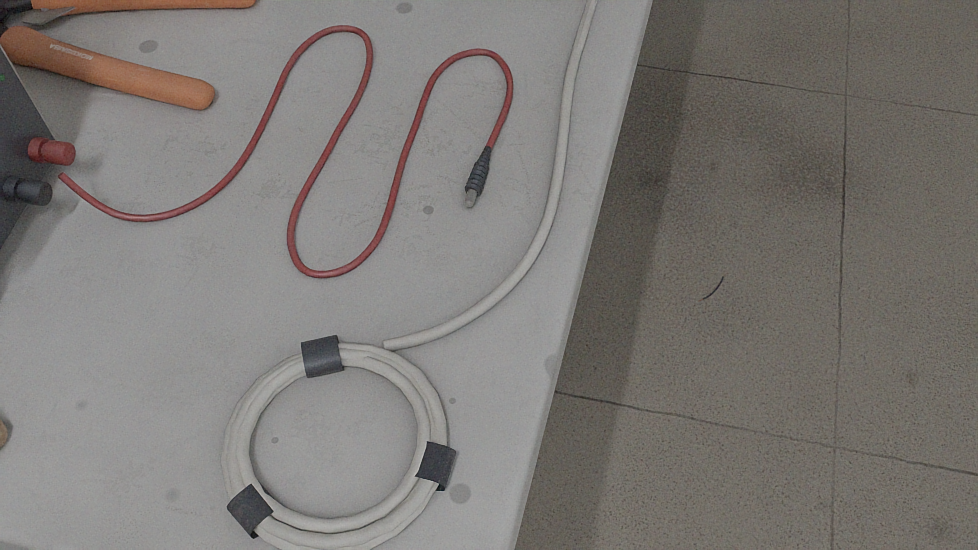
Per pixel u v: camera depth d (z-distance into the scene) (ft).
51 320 1.628
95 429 1.514
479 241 1.704
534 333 1.597
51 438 1.506
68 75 1.922
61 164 1.700
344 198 1.764
